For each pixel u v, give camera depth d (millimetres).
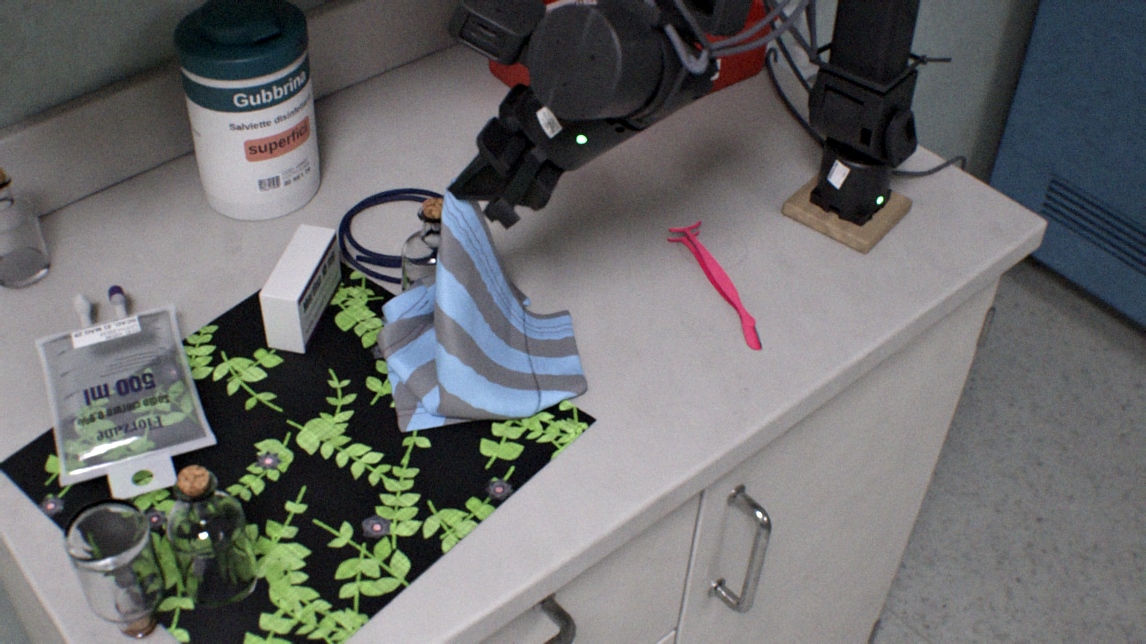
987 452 2083
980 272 1037
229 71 957
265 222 1062
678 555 992
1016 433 2117
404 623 769
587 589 915
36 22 982
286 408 900
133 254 1028
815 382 933
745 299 1000
